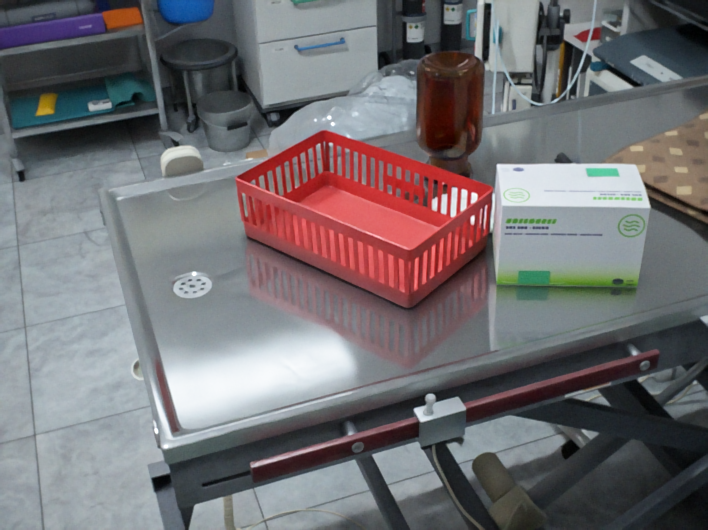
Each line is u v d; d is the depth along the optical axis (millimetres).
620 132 1614
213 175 1523
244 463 1053
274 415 1031
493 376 1118
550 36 1783
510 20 1811
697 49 2583
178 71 3809
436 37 4430
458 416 1066
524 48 1841
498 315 1187
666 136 1538
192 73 3786
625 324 1147
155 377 1092
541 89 1823
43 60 3852
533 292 1226
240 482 1067
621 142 1582
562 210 1169
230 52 3836
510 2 1791
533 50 1842
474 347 1135
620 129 1624
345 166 1441
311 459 1032
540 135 1614
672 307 1172
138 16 3504
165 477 1888
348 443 1038
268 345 1152
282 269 1294
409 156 1564
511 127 1644
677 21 2844
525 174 1232
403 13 4079
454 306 1206
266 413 1034
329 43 3720
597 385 1137
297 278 1274
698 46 2601
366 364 1115
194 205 1449
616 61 2604
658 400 1777
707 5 2314
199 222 1406
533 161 1535
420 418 1053
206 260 1320
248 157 2719
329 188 1476
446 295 1227
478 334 1156
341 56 3807
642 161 1470
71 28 3366
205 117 3647
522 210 1174
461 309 1200
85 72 3885
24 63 3832
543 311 1191
